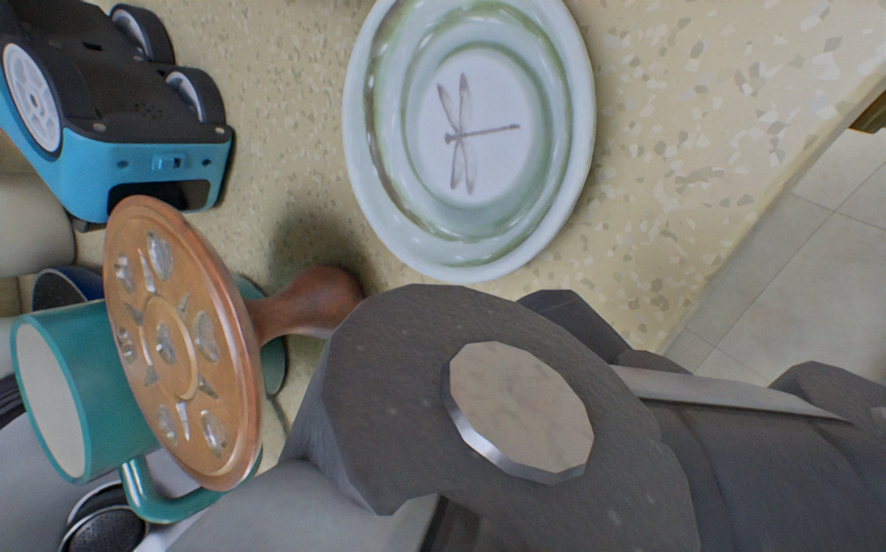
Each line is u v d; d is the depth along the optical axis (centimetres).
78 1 28.9
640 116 14.2
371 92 18.1
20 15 25.7
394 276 21.9
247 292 28.2
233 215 29.3
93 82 24.6
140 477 24.4
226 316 15.1
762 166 12.7
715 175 13.3
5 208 43.6
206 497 25.7
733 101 12.8
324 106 22.3
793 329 92.5
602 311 16.1
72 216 33.7
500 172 16.4
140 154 23.8
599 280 16.0
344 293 22.0
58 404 27.2
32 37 25.0
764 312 94.5
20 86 24.2
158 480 35.0
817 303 89.5
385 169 18.9
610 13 14.1
